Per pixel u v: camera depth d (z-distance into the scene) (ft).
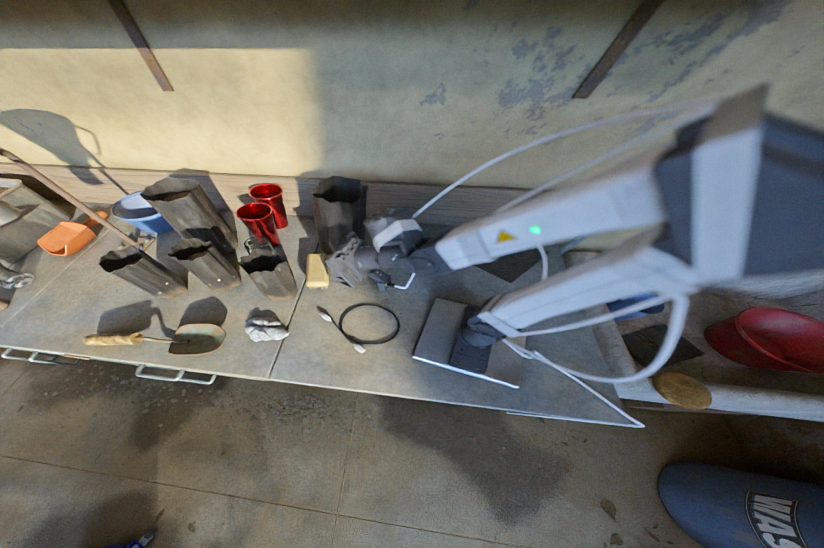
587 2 1.056
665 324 2.509
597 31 1.130
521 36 1.174
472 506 3.089
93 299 1.937
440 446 3.461
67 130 1.958
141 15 1.269
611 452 3.375
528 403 1.436
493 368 1.514
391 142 1.730
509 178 1.879
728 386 1.721
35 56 1.501
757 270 0.490
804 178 0.375
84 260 2.184
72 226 2.220
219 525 3.041
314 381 1.536
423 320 1.763
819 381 2.164
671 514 2.969
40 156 2.247
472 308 1.752
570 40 1.167
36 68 1.563
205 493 3.223
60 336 1.757
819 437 2.828
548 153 1.669
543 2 1.071
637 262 0.629
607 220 0.603
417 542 2.916
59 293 1.979
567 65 1.249
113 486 3.287
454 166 1.842
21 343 1.732
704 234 0.489
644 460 3.316
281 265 1.493
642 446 3.406
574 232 0.677
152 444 3.556
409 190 2.011
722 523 2.560
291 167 2.027
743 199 0.425
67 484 3.311
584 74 1.273
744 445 3.344
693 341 2.399
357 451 3.450
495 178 1.894
